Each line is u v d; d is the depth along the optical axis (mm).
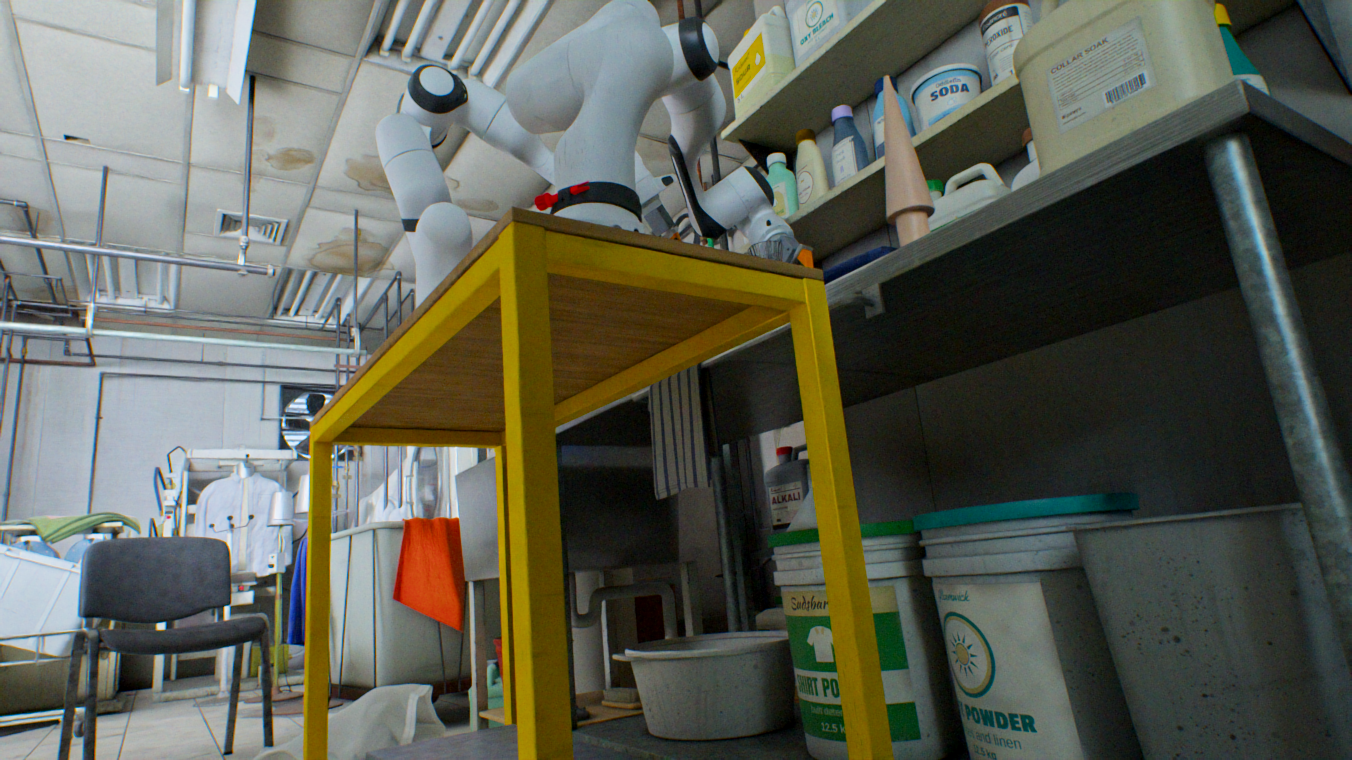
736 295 914
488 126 1708
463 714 3341
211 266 3147
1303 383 640
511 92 1104
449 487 4252
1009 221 851
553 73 1068
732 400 1613
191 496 6373
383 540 2990
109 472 6118
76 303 5680
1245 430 1184
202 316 6135
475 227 4970
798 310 974
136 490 6183
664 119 4021
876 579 1250
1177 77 783
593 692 2419
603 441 1954
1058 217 846
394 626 2955
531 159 1818
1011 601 1007
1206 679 759
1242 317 1197
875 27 1632
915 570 1261
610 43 1033
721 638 1856
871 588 1249
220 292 5660
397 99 3620
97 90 3431
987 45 1429
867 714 847
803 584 1295
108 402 6231
